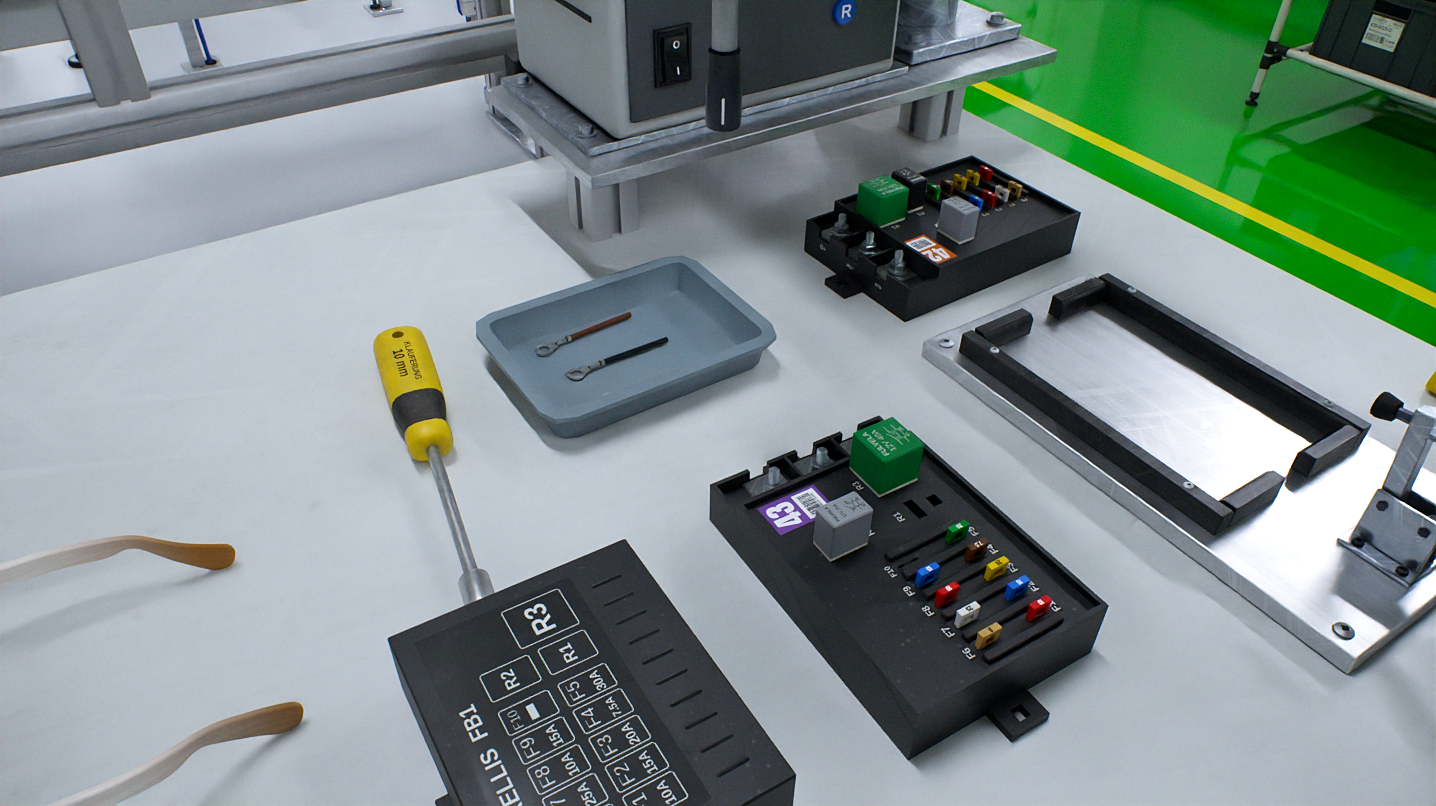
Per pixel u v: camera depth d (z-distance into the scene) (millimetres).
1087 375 630
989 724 452
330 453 581
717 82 461
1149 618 500
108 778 425
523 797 383
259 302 696
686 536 536
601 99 670
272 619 490
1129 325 672
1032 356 644
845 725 451
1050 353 647
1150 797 427
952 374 642
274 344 660
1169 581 518
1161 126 3342
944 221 717
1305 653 485
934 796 425
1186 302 717
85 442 584
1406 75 3105
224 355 650
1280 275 746
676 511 550
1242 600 509
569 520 544
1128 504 554
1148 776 434
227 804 417
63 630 483
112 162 1110
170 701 454
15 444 582
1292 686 471
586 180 660
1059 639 453
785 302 708
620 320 679
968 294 717
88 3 801
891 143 905
